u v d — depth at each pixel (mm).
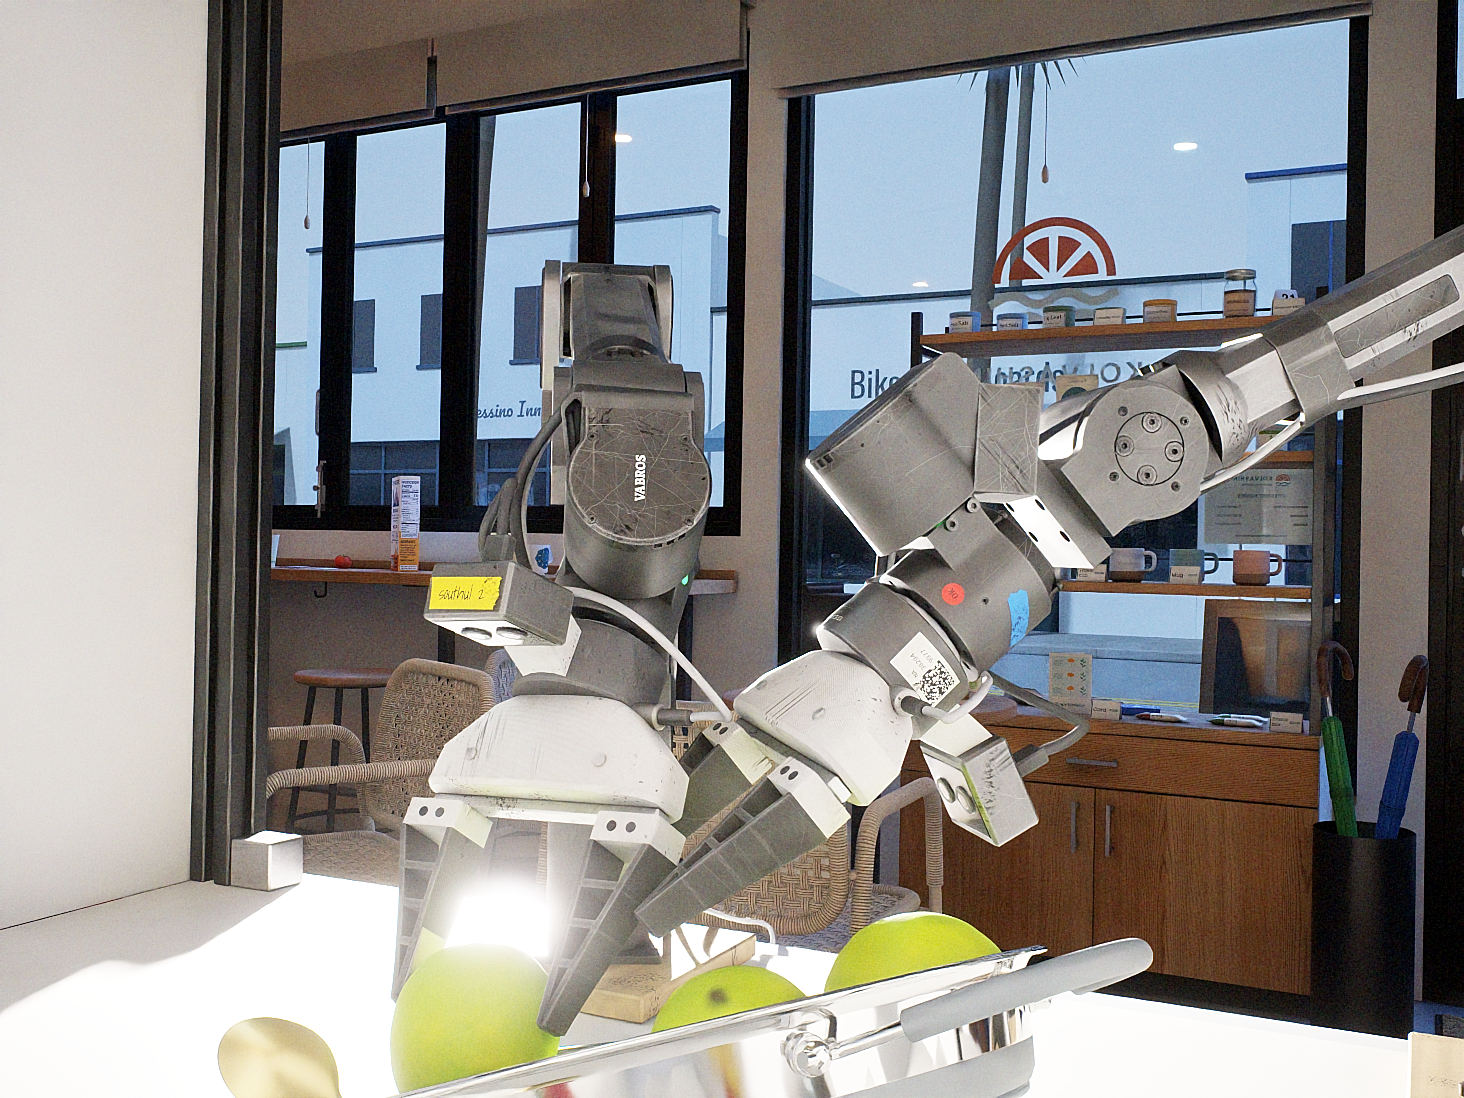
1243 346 609
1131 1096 693
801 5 4097
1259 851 3226
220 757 1079
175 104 1070
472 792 607
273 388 1110
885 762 534
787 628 4189
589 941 534
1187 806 3300
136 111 1038
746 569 4232
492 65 4605
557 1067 388
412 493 4528
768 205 4216
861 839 2101
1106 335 3433
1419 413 3405
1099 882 3391
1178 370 606
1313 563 3204
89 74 1001
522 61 4550
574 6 4545
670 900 535
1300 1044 771
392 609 4855
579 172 4618
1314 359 606
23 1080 687
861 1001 408
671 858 555
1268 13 3509
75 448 995
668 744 857
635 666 601
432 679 2848
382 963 887
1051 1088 701
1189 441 587
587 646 596
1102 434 581
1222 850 3263
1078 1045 763
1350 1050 763
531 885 4360
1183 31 3644
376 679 4057
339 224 5089
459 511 4823
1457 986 3417
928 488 575
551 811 584
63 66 982
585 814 575
